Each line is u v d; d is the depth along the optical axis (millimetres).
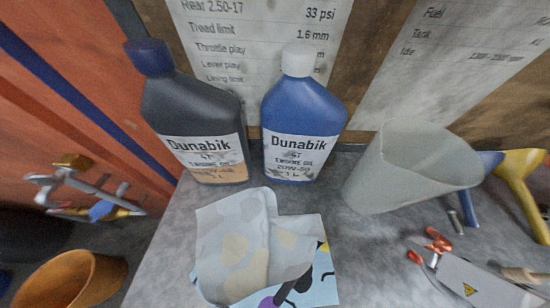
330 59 205
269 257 217
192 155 210
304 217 265
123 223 1059
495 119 287
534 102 256
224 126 173
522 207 283
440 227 271
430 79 226
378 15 169
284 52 135
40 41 219
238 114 177
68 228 1000
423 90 240
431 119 288
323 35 184
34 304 669
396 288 216
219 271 196
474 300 134
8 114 328
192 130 172
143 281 207
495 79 225
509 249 255
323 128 179
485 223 279
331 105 167
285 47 138
